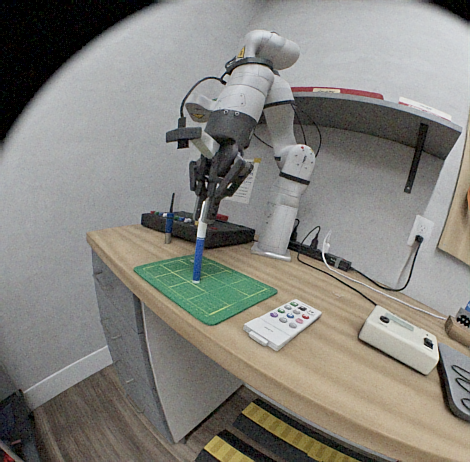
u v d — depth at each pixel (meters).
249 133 0.224
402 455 0.171
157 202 0.904
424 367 0.267
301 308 0.336
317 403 0.196
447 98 0.336
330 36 0.350
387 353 0.295
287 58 0.159
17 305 0.320
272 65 0.163
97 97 0.236
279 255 0.591
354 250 0.733
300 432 1.002
